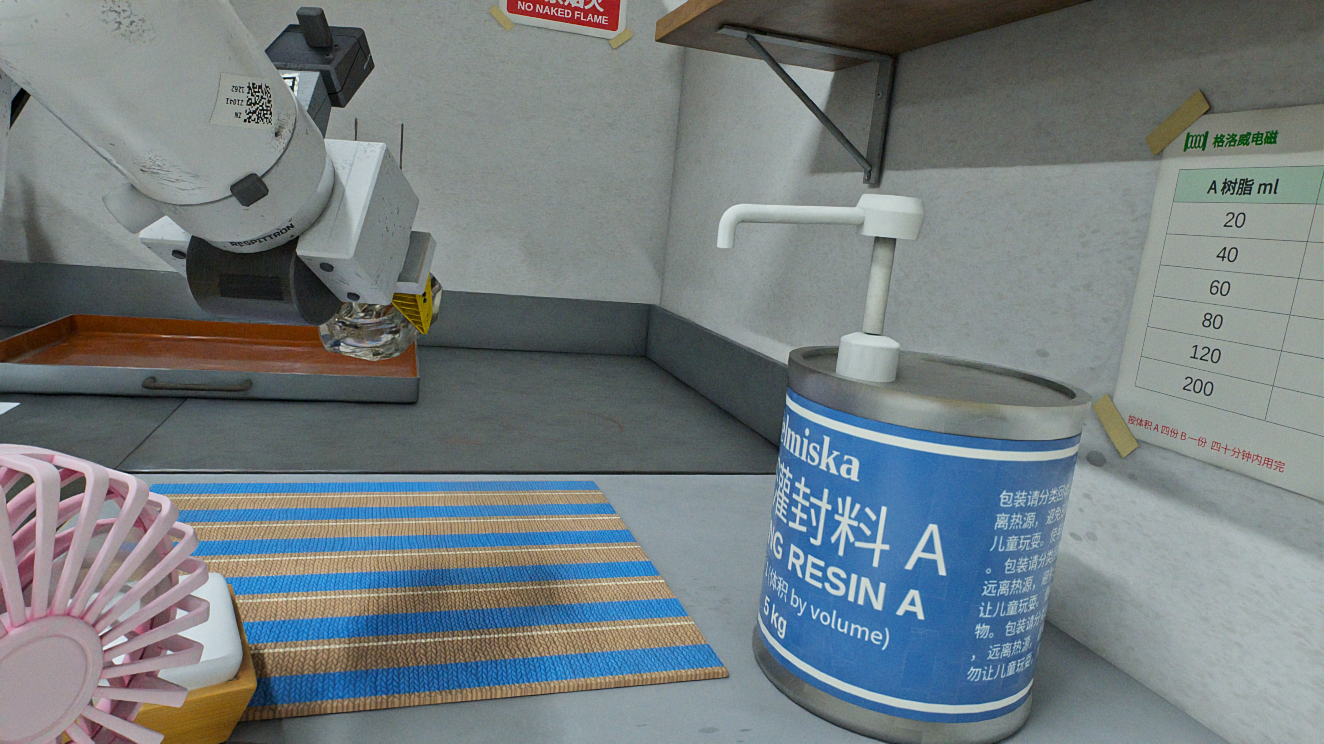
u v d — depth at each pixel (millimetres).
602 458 898
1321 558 443
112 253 1294
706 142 1370
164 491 671
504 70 1412
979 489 415
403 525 652
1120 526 565
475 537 643
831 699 454
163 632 212
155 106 287
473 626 509
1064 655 560
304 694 425
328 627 491
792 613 471
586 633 515
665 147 1521
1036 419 411
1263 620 471
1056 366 626
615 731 428
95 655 194
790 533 474
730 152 1268
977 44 728
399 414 990
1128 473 561
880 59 847
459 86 1395
